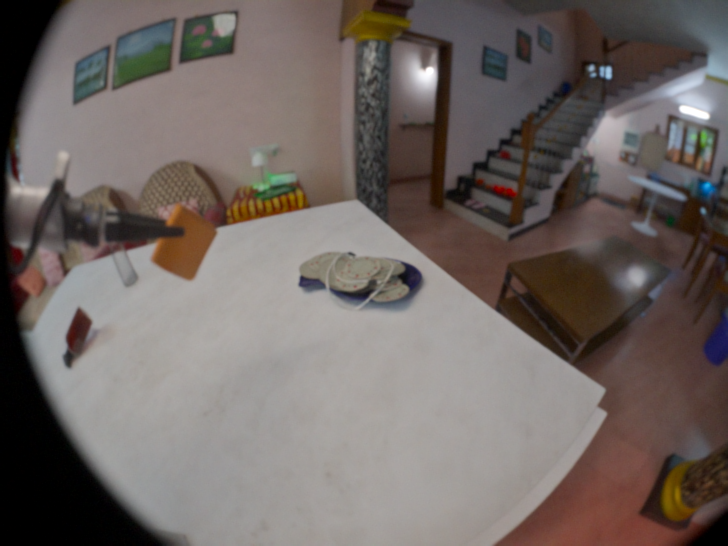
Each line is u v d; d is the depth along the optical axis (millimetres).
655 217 3180
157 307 374
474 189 3007
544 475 190
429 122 4049
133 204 999
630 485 278
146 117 901
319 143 1974
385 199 1856
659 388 695
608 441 549
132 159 907
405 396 354
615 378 873
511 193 2643
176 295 445
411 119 3868
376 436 274
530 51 3079
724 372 489
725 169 982
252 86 1433
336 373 382
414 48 3372
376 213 1834
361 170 1696
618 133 3786
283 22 1340
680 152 2777
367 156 1647
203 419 194
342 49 1733
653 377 780
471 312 568
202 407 215
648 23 1576
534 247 2293
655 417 545
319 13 1472
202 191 1210
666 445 360
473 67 2627
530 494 164
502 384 376
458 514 148
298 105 1735
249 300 519
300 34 1475
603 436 584
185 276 237
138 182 999
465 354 449
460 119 2810
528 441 257
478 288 1712
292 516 105
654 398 653
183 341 327
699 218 2392
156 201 953
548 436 258
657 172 3246
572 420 276
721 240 998
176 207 217
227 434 194
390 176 4037
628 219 3153
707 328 913
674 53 2165
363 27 1249
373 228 972
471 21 2339
